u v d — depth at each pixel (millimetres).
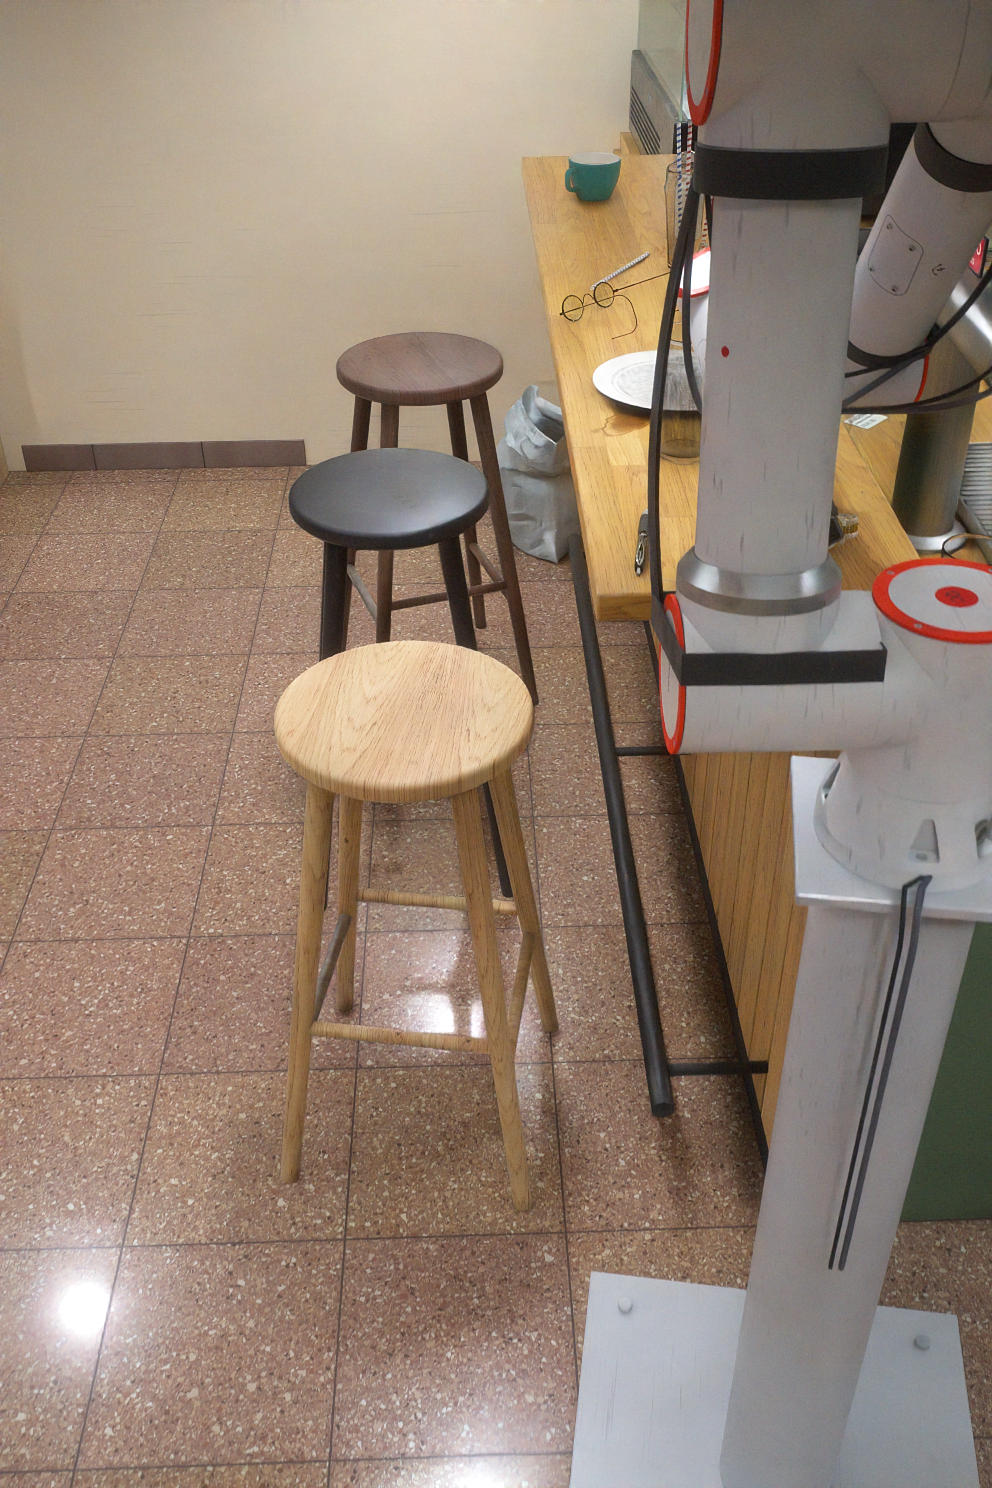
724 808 2237
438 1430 1762
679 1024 2312
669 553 1432
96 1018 2333
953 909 1040
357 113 3541
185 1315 1893
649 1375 1806
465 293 3815
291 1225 2006
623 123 3575
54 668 3209
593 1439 1739
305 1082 1970
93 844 2699
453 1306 1901
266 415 4001
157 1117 2165
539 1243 1979
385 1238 1988
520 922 2126
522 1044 2279
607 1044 2278
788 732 986
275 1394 1802
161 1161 2098
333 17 3412
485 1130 2140
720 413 909
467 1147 2114
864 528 1474
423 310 3839
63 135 3549
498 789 1929
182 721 3033
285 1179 2060
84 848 2689
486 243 3739
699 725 978
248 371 3924
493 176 3640
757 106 804
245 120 3542
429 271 3778
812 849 1095
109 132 3548
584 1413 1766
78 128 3541
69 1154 2110
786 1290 1396
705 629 963
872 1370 1809
